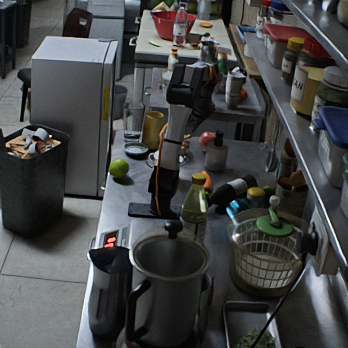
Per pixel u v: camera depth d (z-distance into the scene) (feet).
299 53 5.548
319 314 4.938
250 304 4.920
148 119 7.360
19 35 20.230
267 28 6.140
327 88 4.671
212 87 6.730
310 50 4.619
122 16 17.115
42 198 10.169
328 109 4.096
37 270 9.565
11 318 8.464
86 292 4.944
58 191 10.580
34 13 25.436
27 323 8.415
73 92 10.749
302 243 3.481
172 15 12.517
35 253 9.972
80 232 10.681
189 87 5.902
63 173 10.532
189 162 7.297
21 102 15.923
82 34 13.870
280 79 5.687
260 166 7.386
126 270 4.527
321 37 3.502
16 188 9.862
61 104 10.855
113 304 4.280
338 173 3.949
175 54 10.410
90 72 10.573
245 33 7.235
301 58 5.159
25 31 20.402
